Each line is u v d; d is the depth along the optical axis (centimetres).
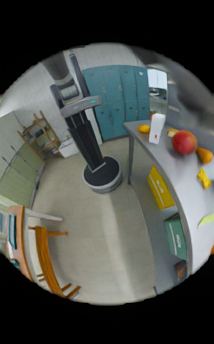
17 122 82.3
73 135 61.2
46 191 141.3
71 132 58.1
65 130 172.6
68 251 68.0
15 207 43.2
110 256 61.3
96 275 41.8
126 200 102.7
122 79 67.2
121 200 104.3
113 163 110.6
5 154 64.9
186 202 13.3
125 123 44.9
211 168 13.9
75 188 130.8
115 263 53.6
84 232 85.9
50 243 74.6
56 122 145.5
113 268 48.7
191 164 18.7
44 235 49.2
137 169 127.4
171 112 28.8
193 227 8.6
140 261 48.8
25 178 124.8
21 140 111.9
